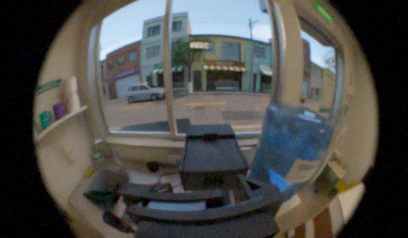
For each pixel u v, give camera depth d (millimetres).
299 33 317
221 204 60
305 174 188
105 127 621
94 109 495
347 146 597
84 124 472
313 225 230
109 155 653
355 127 440
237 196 450
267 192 74
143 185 71
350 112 540
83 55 300
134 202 59
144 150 619
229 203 373
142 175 534
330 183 778
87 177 366
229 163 259
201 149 316
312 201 719
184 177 257
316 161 166
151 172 567
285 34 341
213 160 272
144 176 529
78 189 241
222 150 310
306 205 720
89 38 255
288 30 325
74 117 363
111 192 456
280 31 349
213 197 59
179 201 58
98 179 414
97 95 513
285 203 278
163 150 617
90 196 261
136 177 511
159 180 507
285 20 296
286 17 283
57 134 188
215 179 251
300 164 188
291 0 192
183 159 276
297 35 327
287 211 269
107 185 478
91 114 496
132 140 620
